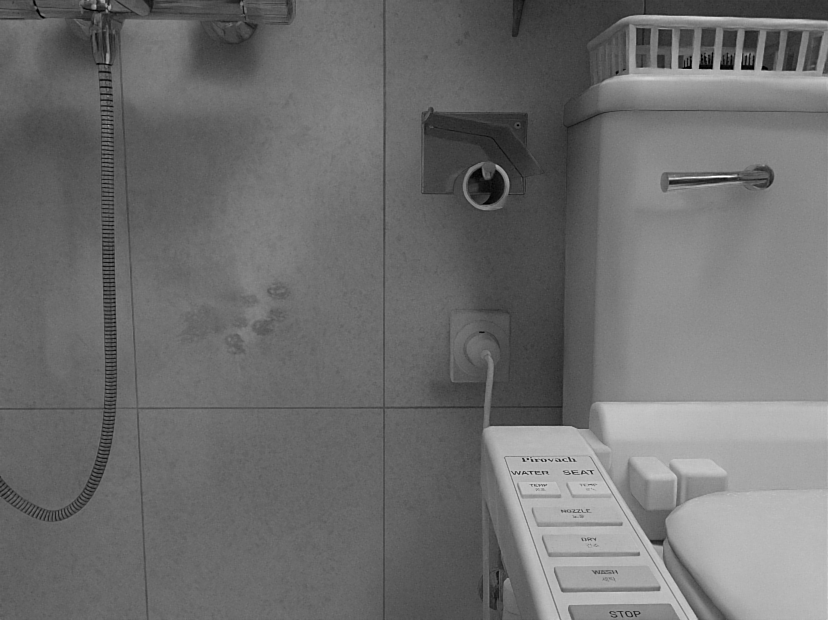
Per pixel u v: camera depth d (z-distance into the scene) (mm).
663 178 632
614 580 437
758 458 636
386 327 879
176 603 920
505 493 552
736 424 648
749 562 470
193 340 873
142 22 819
